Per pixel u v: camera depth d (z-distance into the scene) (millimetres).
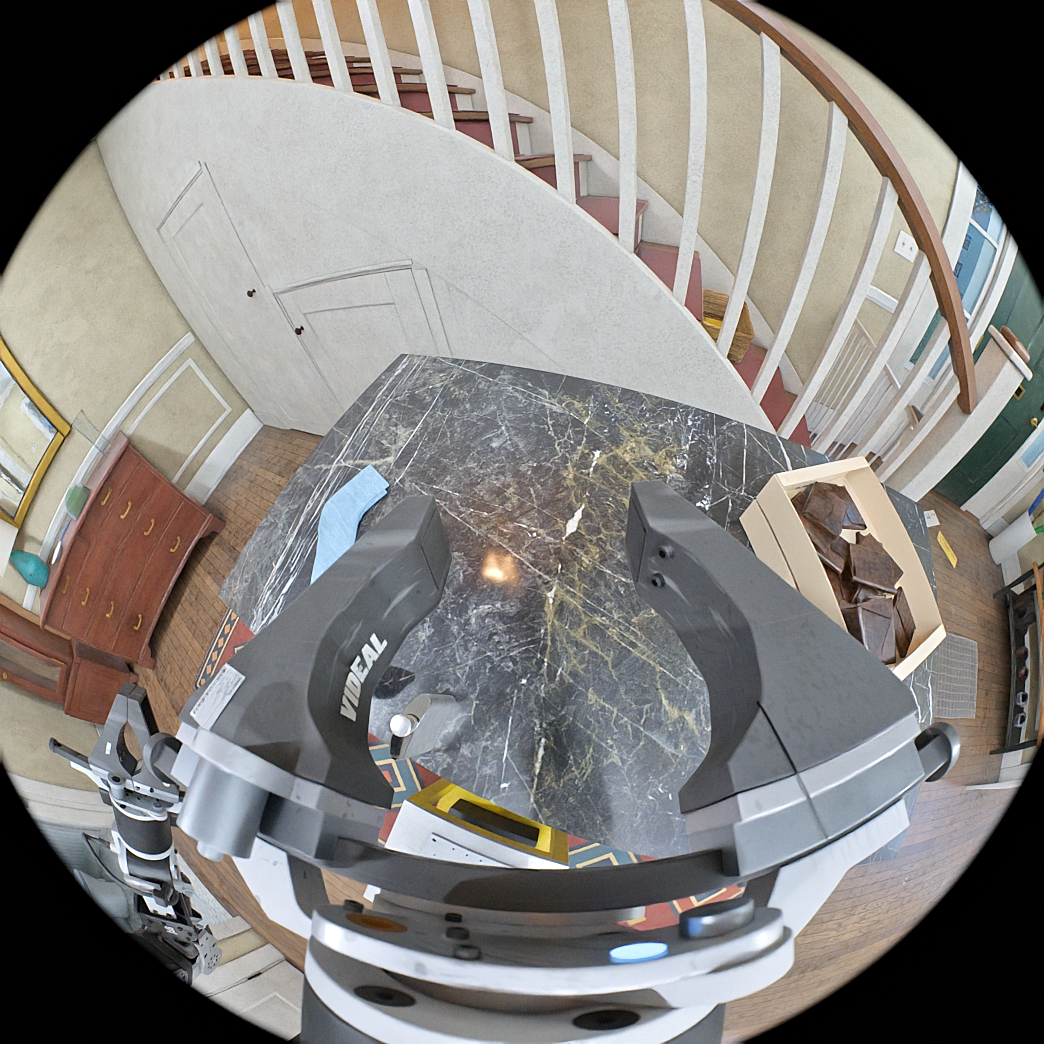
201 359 1421
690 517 75
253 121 273
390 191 504
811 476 387
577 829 322
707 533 70
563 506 569
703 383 675
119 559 953
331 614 62
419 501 95
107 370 829
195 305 1058
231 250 720
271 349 1221
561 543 535
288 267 768
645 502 82
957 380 263
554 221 496
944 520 1015
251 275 826
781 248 839
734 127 501
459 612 497
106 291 606
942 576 879
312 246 682
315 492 659
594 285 591
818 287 872
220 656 1187
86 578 751
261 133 317
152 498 1114
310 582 550
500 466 628
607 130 727
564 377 742
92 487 789
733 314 523
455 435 684
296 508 645
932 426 382
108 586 888
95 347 696
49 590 520
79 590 706
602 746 378
